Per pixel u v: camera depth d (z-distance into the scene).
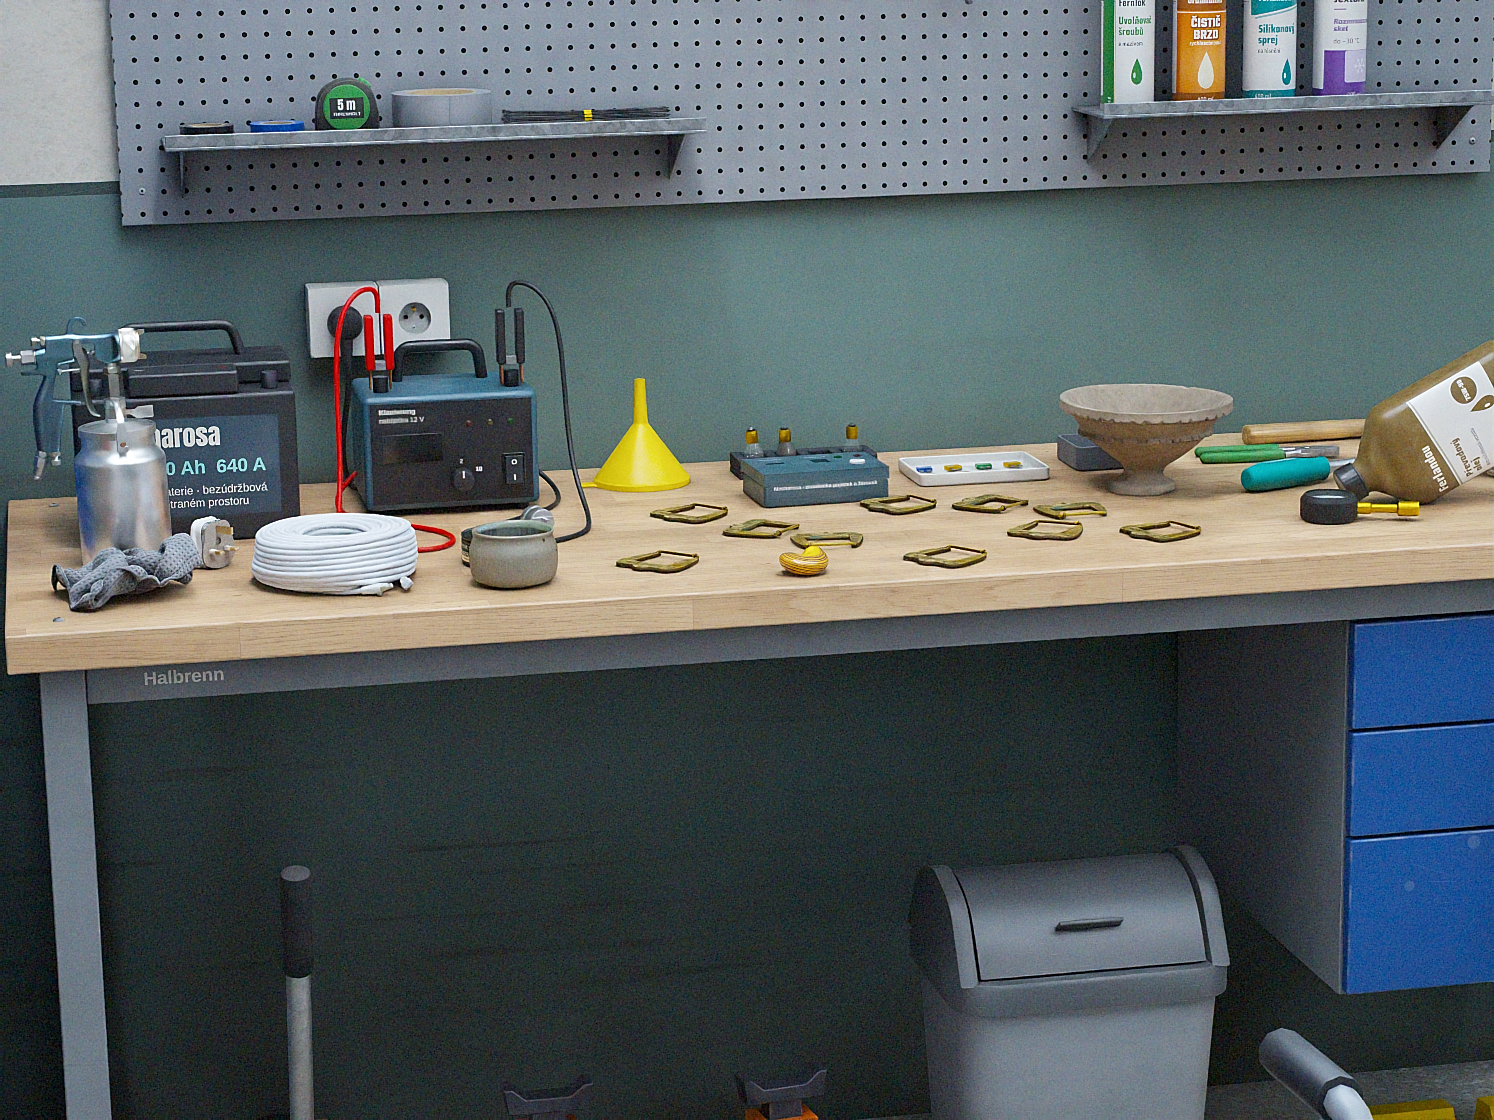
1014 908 3.757
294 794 4.145
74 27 3.901
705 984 4.307
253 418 3.723
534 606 3.428
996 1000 3.706
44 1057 4.149
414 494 3.851
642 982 4.289
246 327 4.014
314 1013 4.208
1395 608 3.666
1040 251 4.195
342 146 3.969
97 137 3.932
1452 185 4.289
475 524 3.812
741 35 4.039
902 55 4.084
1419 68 4.223
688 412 4.146
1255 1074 4.494
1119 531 3.719
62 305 3.964
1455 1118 4.362
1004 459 4.102
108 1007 4.153
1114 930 3.763
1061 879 3.796
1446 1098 4.430
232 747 4.116
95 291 3.969
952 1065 3.806
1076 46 4.126
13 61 3.895
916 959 3.880
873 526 3.766
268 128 3.856
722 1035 4.326
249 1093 4.213
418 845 4.191
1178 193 4.216
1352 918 3.735
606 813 4.232
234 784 4.127
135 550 3.549
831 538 3.697
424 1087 4.258
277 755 4.130
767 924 4.307
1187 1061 3.785
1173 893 3.795
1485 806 3.740
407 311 4.014
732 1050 4.334
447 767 4.177
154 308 3.987
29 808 4.081
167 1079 4.187
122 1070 4.173
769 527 3.770
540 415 4.109
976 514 3.821
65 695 3.379
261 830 4.146
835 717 4.268
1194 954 3.770
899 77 4.089
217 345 4.011
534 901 4.237
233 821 4.136
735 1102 4.349
